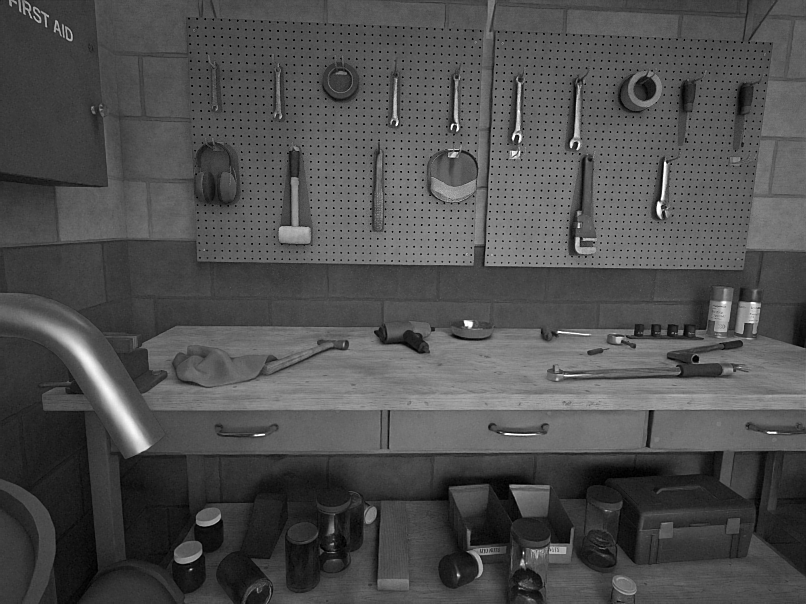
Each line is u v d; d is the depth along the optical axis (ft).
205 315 5.464
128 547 5.388
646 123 5.310
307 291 5.483
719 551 4.825
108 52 4.872
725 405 3.537
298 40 4.987
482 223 5.467
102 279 4.814
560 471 6.008
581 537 5.149
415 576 4.529
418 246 5.391
